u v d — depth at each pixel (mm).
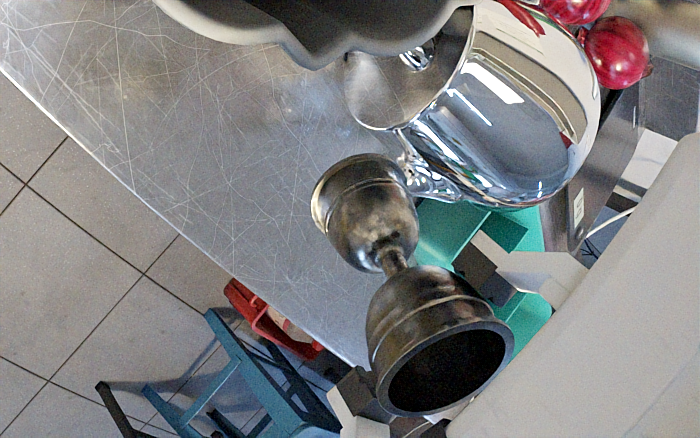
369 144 377
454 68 251
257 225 343
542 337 122
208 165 308
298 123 335
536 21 270
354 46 207
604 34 471
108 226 1254
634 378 96
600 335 109
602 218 1191
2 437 1251
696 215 104
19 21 223
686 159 113
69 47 241
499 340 155
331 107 346
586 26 526
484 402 123
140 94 270
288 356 1805
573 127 271
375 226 196
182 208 307
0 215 1091
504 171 278
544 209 599
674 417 85
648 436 87
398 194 206
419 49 273
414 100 267
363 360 473
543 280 144
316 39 207
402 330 149
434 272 164
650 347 97
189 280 1447
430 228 410
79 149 1153
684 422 83
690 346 90
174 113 285
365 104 301
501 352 154
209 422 1700
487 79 254
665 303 100
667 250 106
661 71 664
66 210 1179
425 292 155
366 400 161
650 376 94
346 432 158
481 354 164
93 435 1434
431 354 179
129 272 1329
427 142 277
